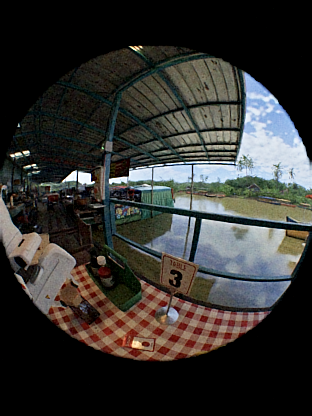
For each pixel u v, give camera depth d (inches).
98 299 8.67
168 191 279.86
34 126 34.69
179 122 75.55
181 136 98.89
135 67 21.08
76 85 21.17
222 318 5.33
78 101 37.98
